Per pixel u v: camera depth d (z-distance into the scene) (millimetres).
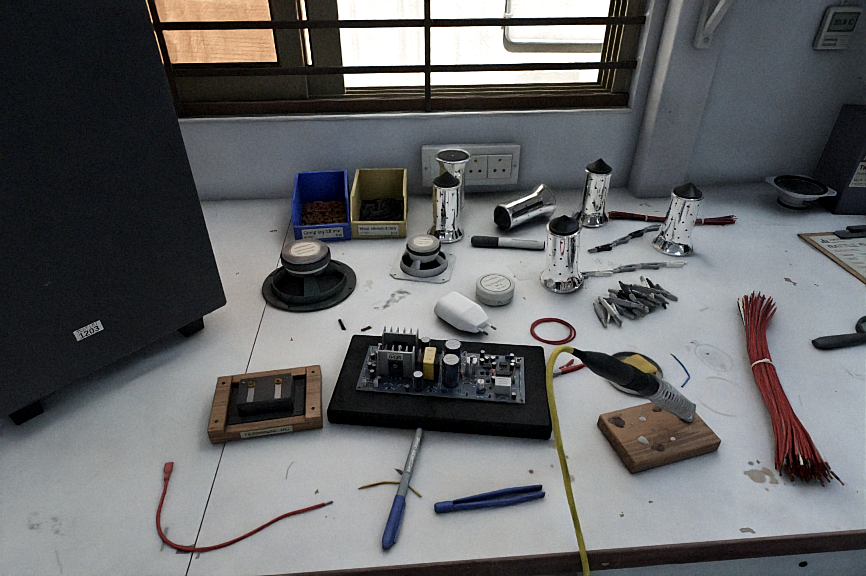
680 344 788
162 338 799
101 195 603
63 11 516
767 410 684
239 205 1162
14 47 498
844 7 1041
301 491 588
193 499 580
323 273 898
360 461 620
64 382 650
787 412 646
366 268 956
